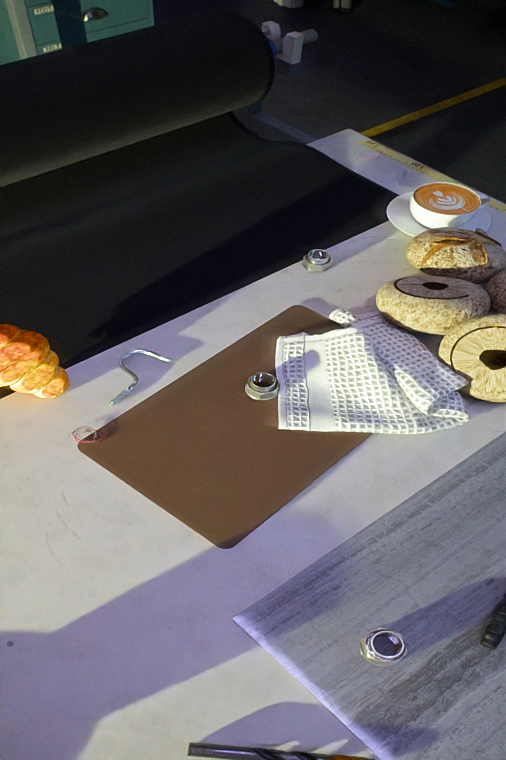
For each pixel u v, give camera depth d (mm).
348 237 1060
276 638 658
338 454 797
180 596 685
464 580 703
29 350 797
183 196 1103
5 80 957
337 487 772
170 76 1047
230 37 1091
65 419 820
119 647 651
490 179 2612
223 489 762
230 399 844
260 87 1166
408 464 795
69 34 2475
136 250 1022
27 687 626
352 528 740
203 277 990
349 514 751
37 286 964
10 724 605
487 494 769
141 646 653
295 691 631
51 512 740
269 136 1397
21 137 963
